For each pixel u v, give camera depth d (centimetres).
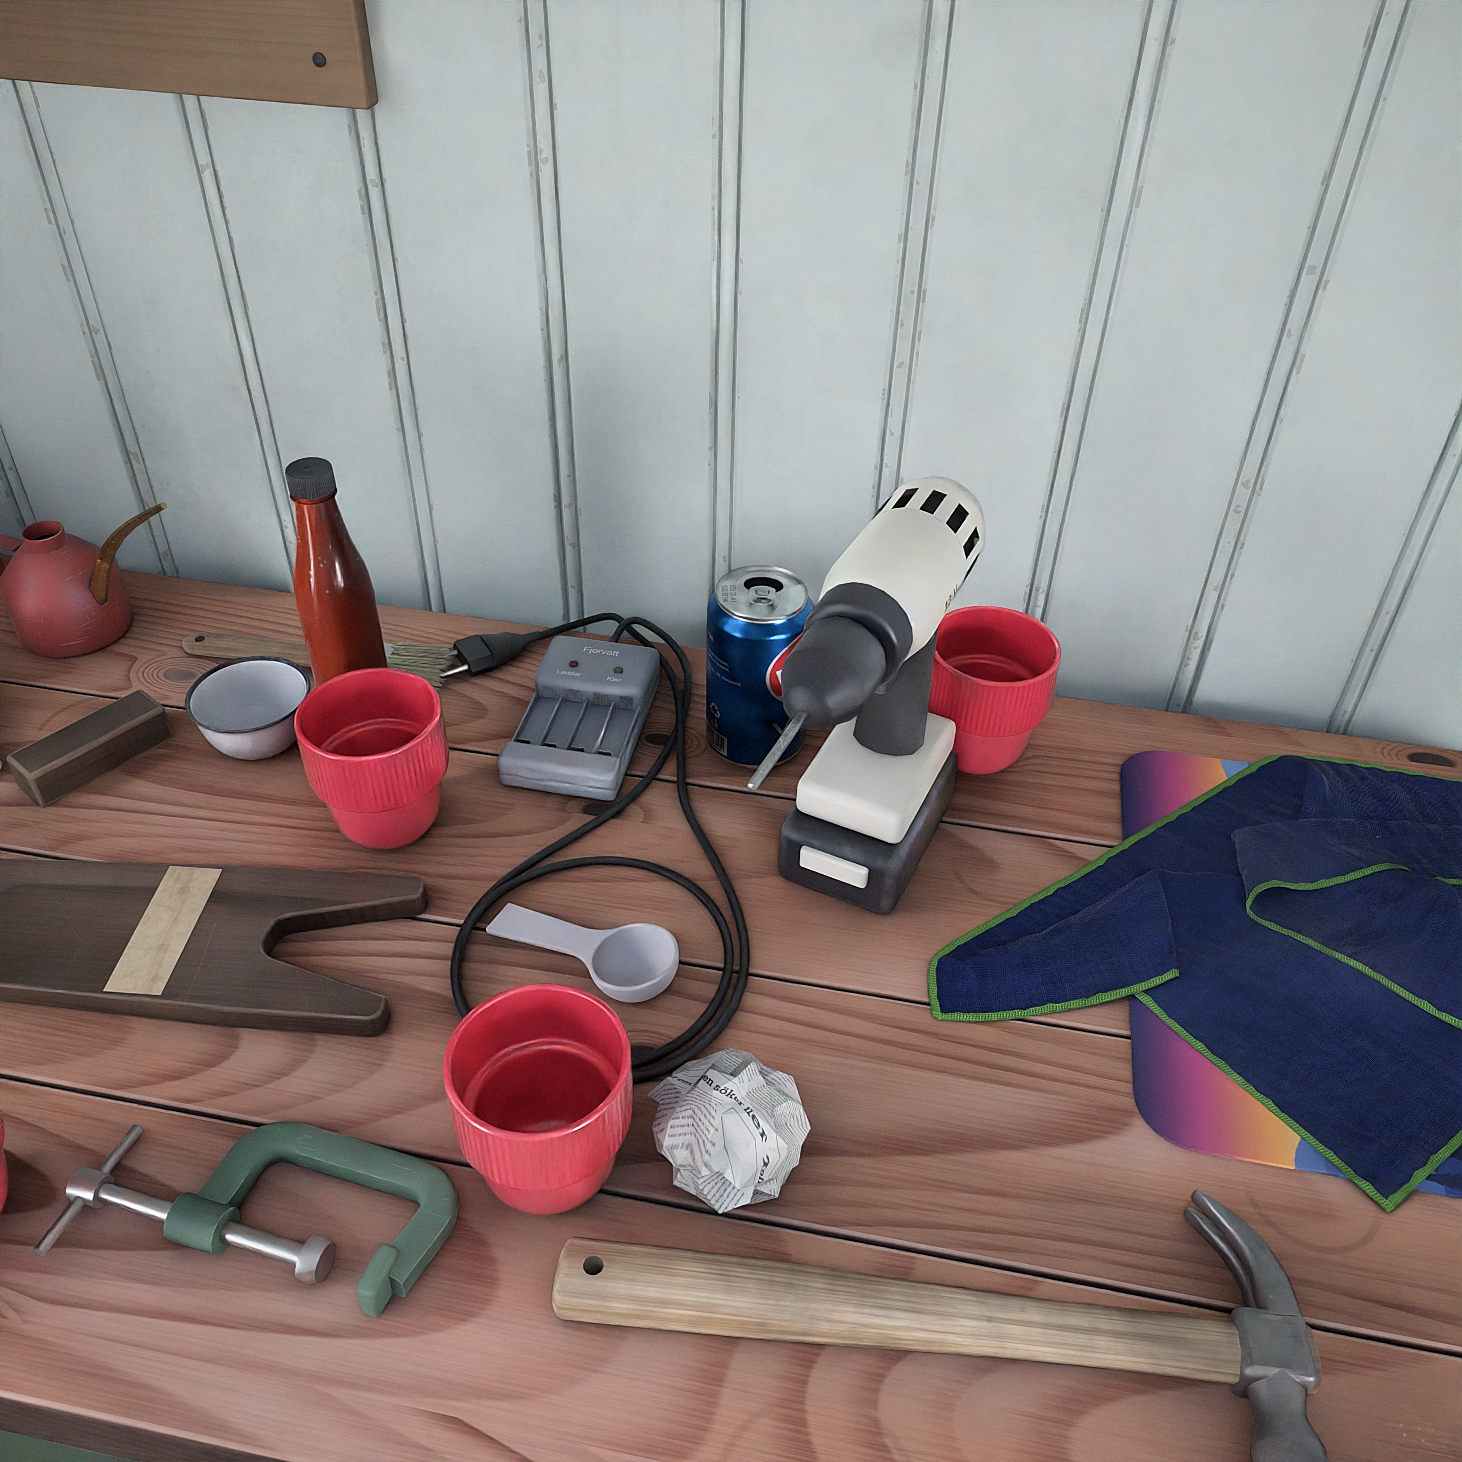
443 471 91.3
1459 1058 68.3
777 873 77.5
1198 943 73.3
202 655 91.9
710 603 78.8
